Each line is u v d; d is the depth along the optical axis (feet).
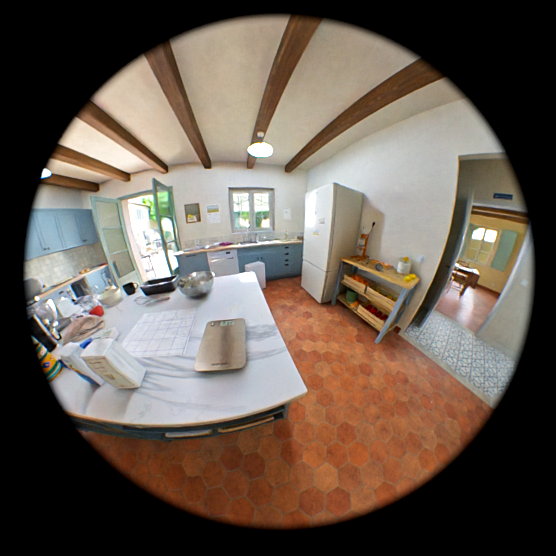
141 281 7.063
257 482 0.773
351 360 3.406
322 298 6.350
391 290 4.173
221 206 7.722
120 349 0.555
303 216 10.162
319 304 6.597
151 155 3.536
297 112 2.922
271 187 8.372
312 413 2.106
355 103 2.032
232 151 5.519
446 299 5.450
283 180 8.429
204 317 1.648
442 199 2.018
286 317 5.712
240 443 1.456
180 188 6.201
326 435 1.588
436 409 1.172
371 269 3.993
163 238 5.433
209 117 2.749
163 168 4.837
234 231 9.263
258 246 7.934
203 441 1.338
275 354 1.172
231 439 1.507
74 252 2.964
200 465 0.873
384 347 3.595
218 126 3.350
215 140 4.248
